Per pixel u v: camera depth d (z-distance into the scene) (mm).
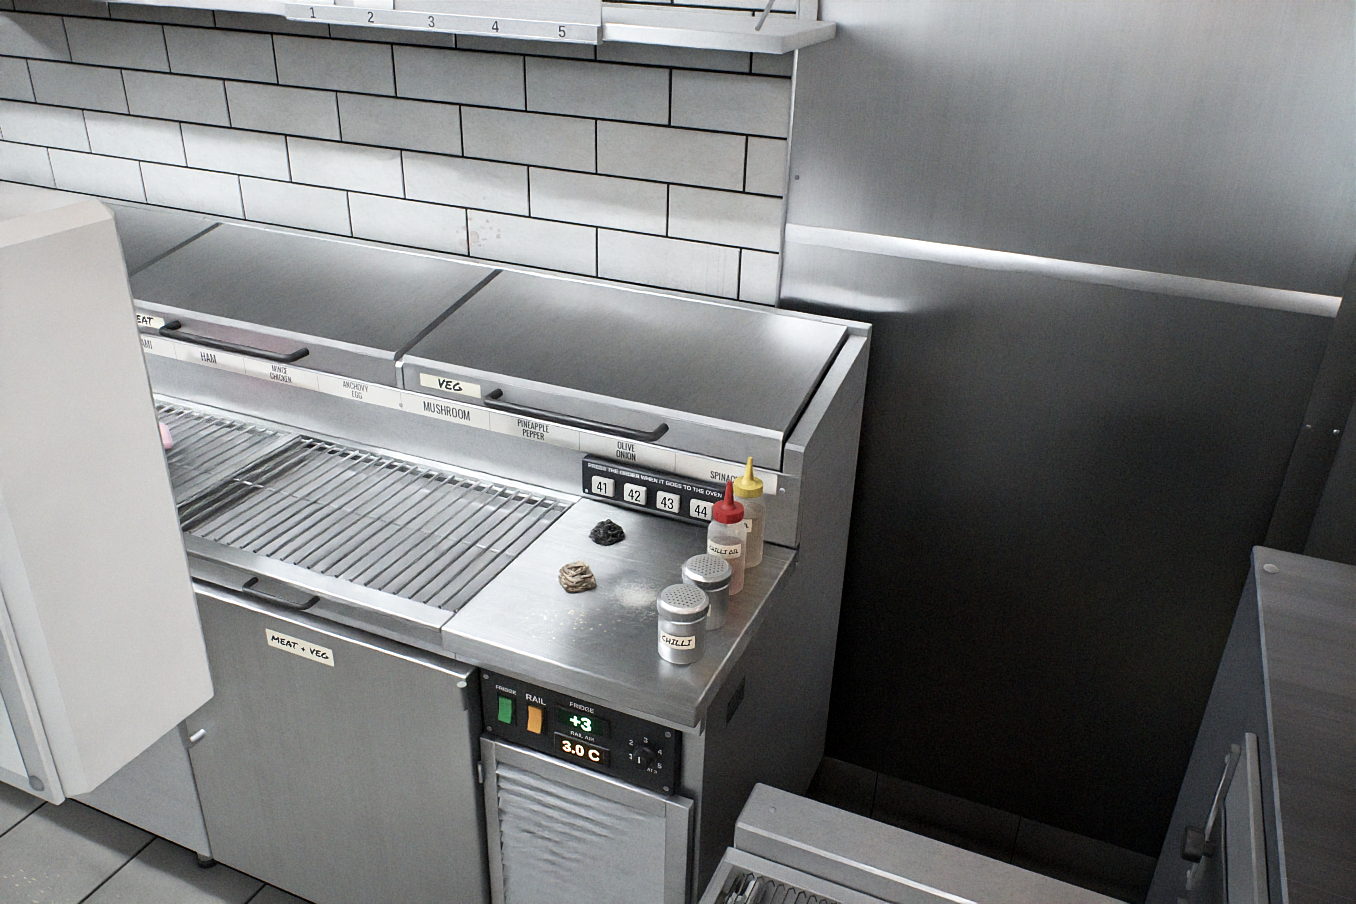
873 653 2262
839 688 2335
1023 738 2198
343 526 1862
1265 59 1562
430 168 2214
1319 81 1547
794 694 1968
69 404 370
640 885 1624
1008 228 1803
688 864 1563
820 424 1725
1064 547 1994
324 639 1653
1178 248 1711
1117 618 2009
